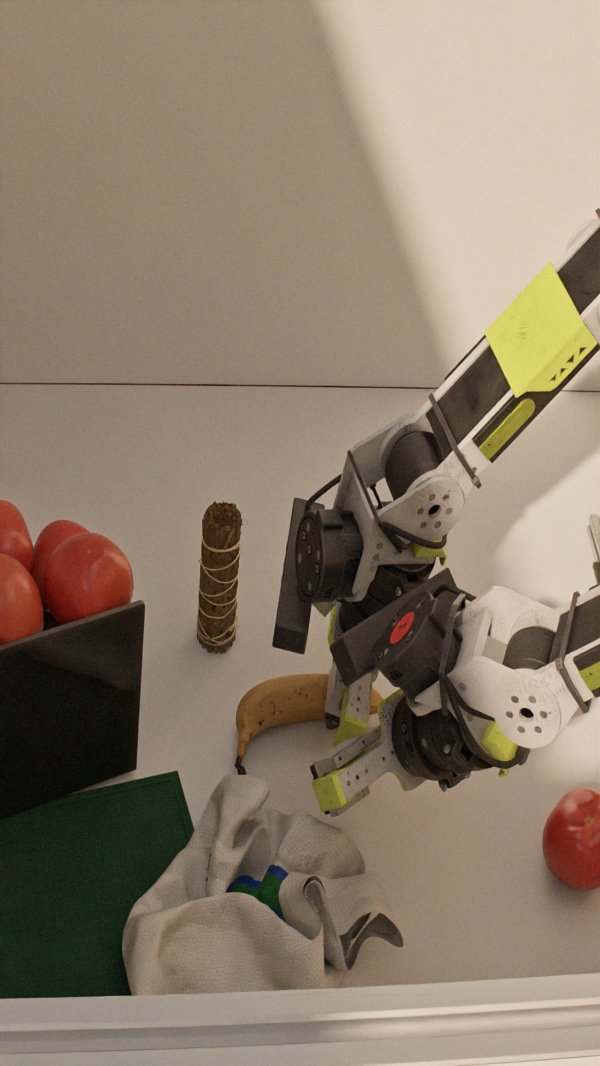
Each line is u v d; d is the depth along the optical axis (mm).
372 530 1424
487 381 1423
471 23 1701
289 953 1389
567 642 1276
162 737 1601
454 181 1803
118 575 1452
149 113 1715
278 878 1461
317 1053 610
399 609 1372
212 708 1629
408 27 1696
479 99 1751
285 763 1598
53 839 1511
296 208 1799
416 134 1766
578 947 1506
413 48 1710
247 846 1466
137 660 1489
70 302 1829
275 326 1880
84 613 1439
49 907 1467
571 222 1849
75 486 1791
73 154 1730
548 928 1516
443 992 632
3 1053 596
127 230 1789
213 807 1513
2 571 1413
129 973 1371
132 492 1795
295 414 1899
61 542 1507
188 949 1400
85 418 1857
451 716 1339
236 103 1721
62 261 1800
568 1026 630
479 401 1421
